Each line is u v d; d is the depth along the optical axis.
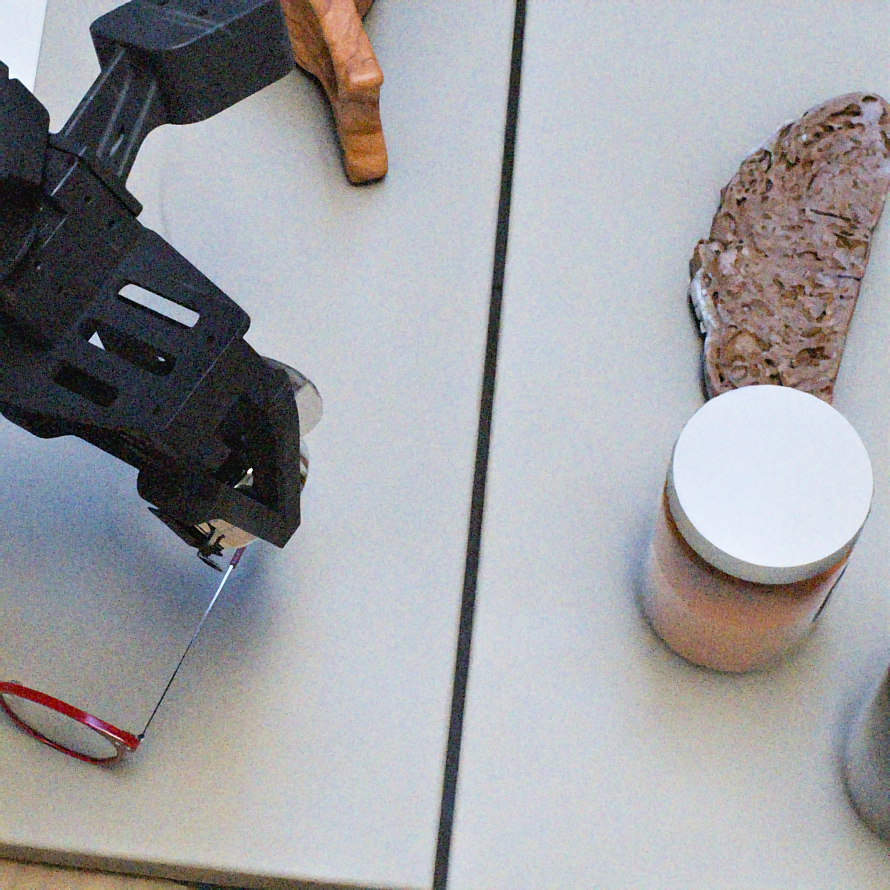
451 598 0.770
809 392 0.784
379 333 0.827
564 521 0.782
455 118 0.875
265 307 0.836
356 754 0.743
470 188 0.857
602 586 0.768
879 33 0.883
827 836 0.716
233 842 0.731
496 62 0.888
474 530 1.590
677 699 0.745
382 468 0.798
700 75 0.878
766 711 0.740
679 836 0.720
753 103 0.869
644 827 0.723
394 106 0.880
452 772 1.498
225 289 0.841
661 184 0.852
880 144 0.839
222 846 0.730
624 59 0.884
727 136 0.862
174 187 0.867
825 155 0.841
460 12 0.902
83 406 0.561
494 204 0.853
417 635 0.764
